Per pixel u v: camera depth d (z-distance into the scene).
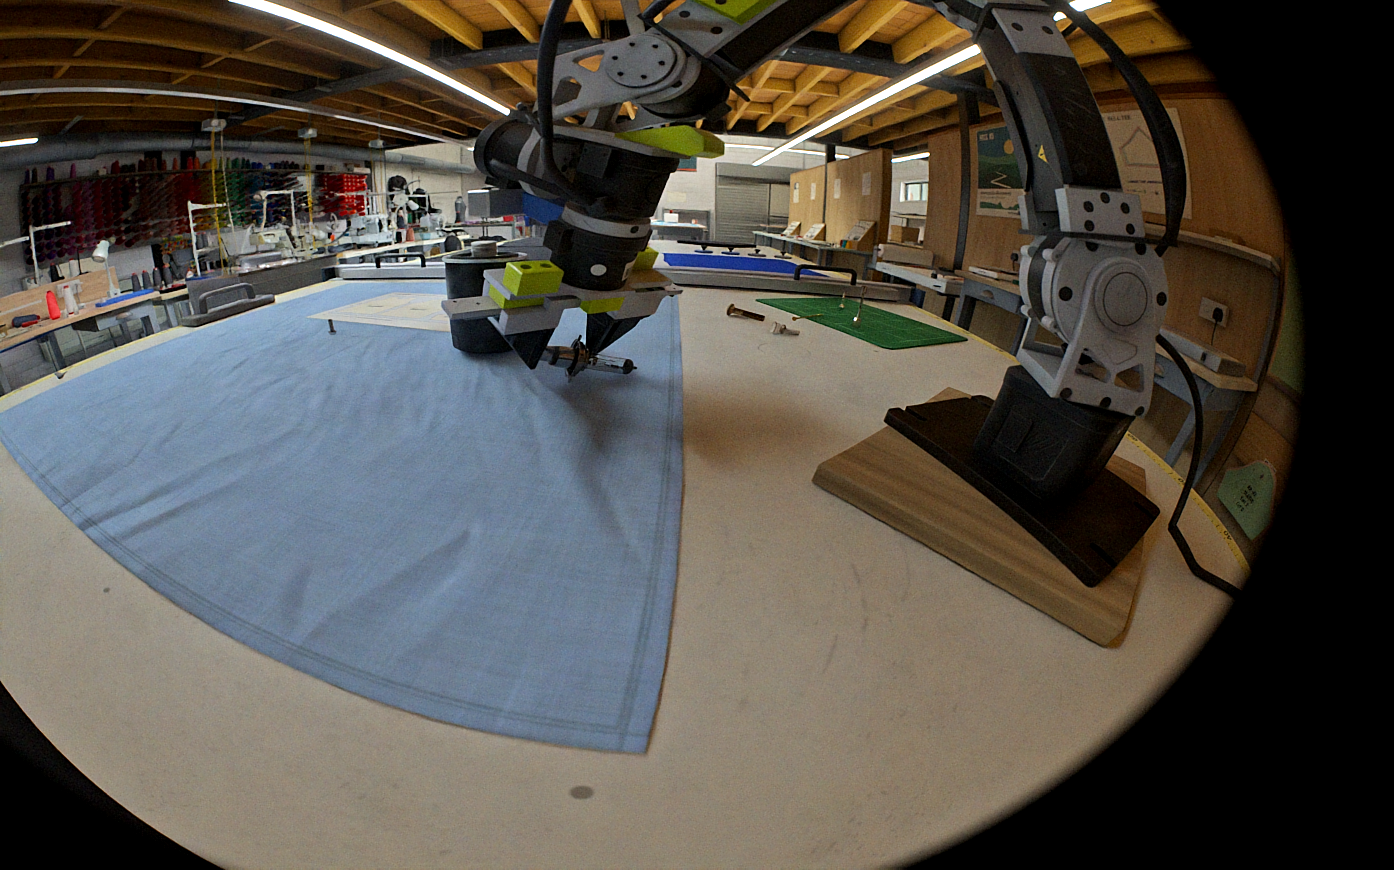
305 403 0.332
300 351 0.467
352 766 0.062
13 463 0.180
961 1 0.084
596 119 0.274
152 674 0.075
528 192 0.292
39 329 1.041
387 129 4.805
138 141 2.247
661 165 0.235
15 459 0.185
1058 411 0.132
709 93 0.210
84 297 1.544
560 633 0.134
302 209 4.747
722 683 0.104
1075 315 0.118
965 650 0.084
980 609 0.103
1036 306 0.150
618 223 0.264
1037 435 0.146
